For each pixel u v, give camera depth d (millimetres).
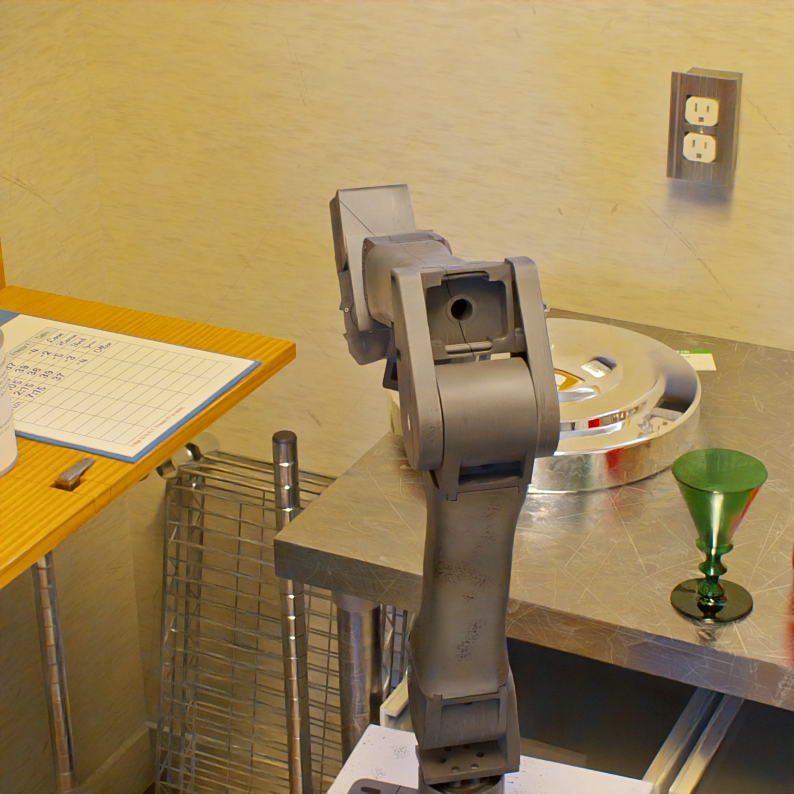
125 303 2440
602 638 1556
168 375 1811
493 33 2044
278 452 1841
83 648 2554
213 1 2191
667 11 1944
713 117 1919
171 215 2347
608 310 2119
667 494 1736
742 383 1943
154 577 2620
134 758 2711
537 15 2012
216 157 2280
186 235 2349
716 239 2023
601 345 1878
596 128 2034
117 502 2562
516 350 1151
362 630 1726
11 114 2196
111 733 2663
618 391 1804
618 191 2053
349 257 1398
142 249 2390
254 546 2510
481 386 1112
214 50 2218
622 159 2035
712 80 1905
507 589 1215
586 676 2239
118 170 2356
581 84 2021
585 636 1563
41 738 2502
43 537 1549
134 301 2432
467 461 1123
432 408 1104
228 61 2215
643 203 2045
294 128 2211
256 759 2457
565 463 1725
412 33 2089
